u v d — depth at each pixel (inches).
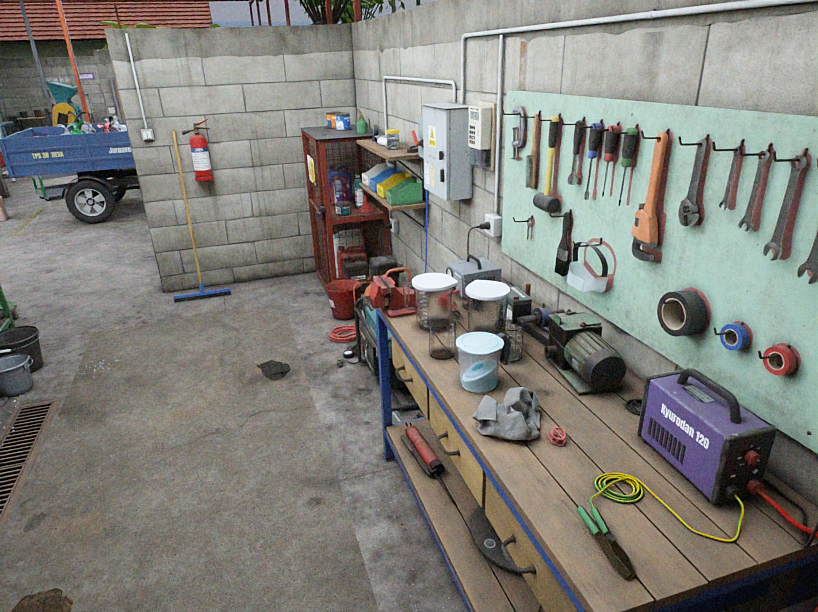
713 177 52.56
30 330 147.12
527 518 49.13
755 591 49.94
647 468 54.15
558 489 51.96
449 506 85.55
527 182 82.13
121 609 80.08
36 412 127.05
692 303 55.08
